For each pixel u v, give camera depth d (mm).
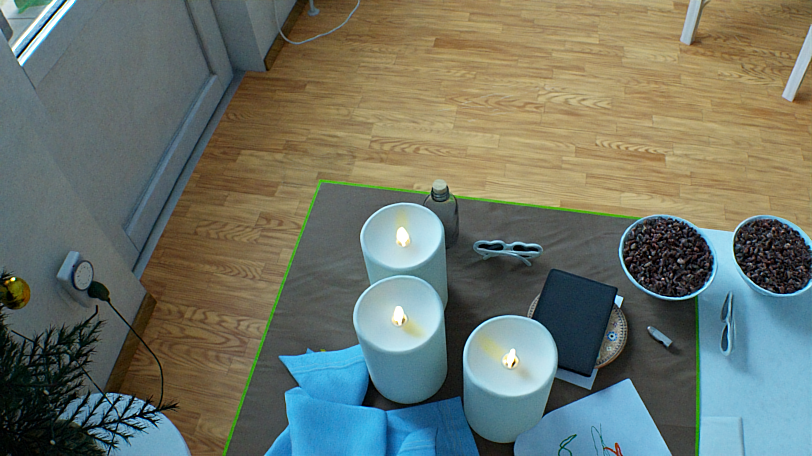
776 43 2141
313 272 769
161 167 1783
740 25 2206
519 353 572
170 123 1829
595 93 2006
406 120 1971
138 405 1011
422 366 598
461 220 805
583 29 2206
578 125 1924
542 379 547
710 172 1791
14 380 637
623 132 1899
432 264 632
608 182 1787
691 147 1852
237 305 1608
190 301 1620
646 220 727
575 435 633
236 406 1443
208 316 1592
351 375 668
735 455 604
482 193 1785
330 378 669
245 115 2027
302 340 715
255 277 1657
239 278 1657
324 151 1911
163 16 1702
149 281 1663
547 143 1886
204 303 1615
